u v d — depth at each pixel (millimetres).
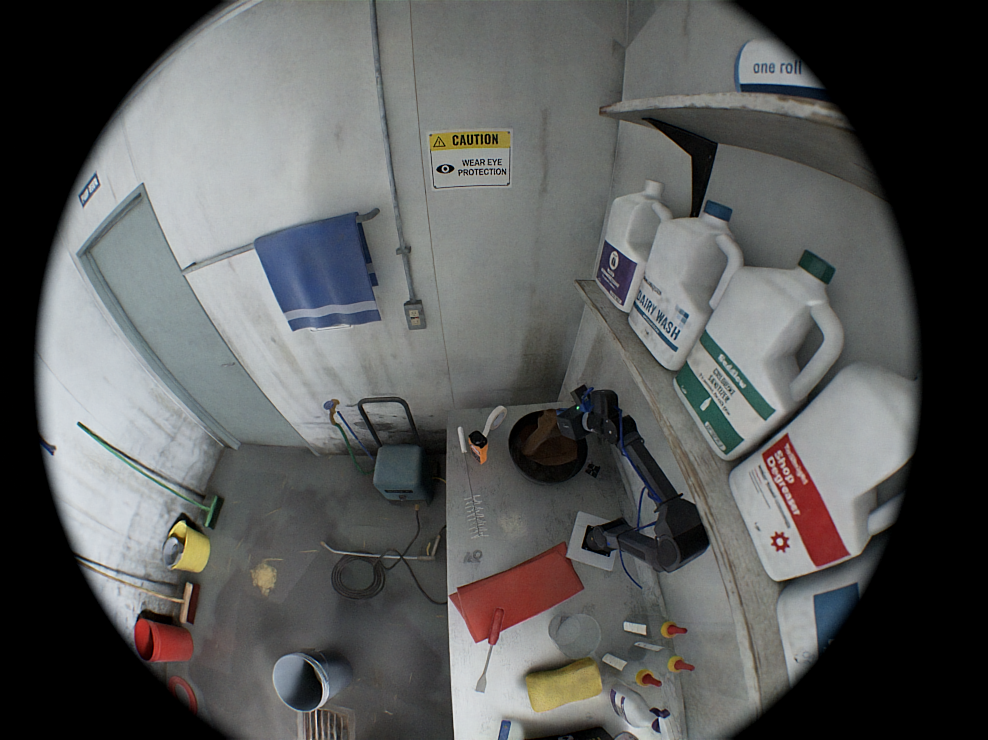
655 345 402
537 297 994
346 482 1697
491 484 834
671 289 344
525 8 314
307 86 411
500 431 981
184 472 1298
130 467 820
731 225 316
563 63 429
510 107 529
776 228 228
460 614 550
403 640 1000
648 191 385
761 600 131
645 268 432
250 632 848
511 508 773
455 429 993
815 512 111
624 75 431
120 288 679
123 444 798
